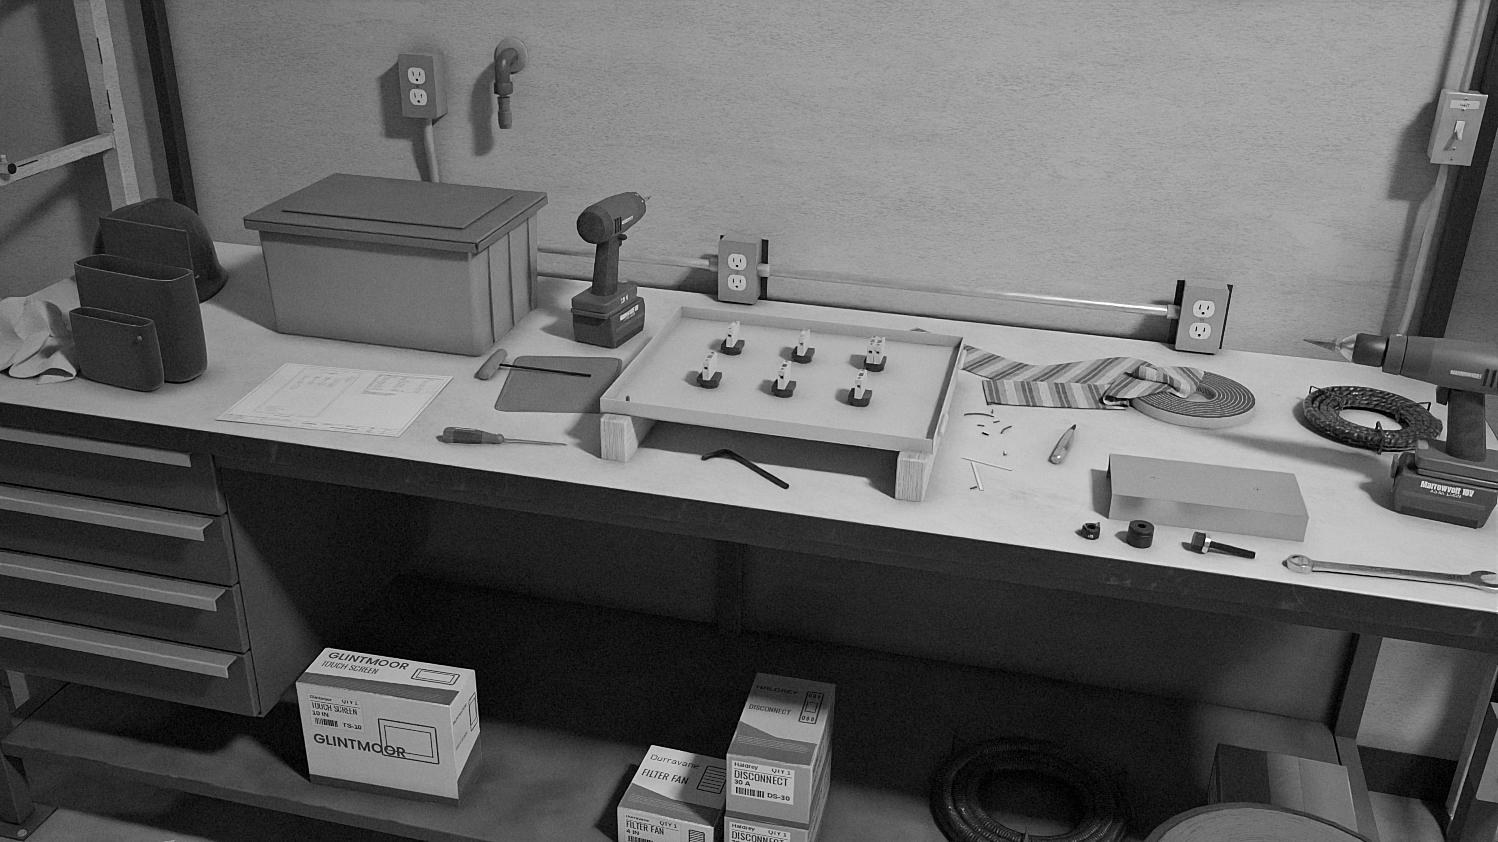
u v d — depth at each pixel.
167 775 2.281
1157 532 1.701
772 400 1.888
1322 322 2.268
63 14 2.614
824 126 2.338
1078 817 2.235
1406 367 1.698
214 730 2.389
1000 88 2.239
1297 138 2.158
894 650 2.643
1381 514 1.757
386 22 2.457
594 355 2.188
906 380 1.963
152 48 2.554
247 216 2.147
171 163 2.648
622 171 2.464
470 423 1.946
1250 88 2.145
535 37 2.400
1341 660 2.417
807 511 1.731
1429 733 2.533
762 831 2.044
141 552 2.084
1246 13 2.101
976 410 2.026
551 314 2.353
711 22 2.312
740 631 2.706
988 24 2.202
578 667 2.584
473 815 2.207
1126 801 2.230
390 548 2.560
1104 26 2.160
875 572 2.580
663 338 2.091
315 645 2.331
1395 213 2.169
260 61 2.552
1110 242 2.300
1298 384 2.143
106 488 2.047
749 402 1.880
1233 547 1.648
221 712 2.436
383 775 2.226
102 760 2.310
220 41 2.555
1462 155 2.047
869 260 2.419
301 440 1.884
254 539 2.108
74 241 2.830
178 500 2.022
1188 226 2.257
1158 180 2.238
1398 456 1.915
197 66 2.589
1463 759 2.459
